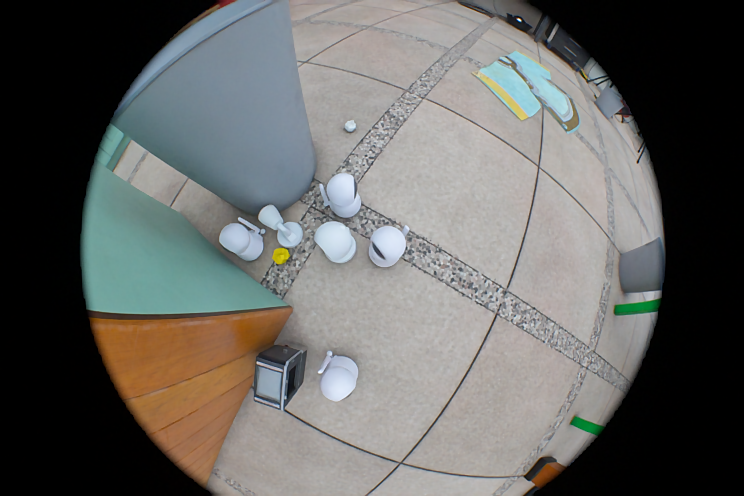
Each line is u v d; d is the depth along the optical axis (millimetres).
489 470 368
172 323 129
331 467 379
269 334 392
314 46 726
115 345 60
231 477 324
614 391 393
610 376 420
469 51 771
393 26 806
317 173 554
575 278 514
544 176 592
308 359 452
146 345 96
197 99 147
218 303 235
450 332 476
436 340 471
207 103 162
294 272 497
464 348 467
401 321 479
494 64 749
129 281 111
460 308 489
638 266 400
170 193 536
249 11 96
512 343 470
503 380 447
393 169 564
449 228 532
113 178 207
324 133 587
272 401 296
